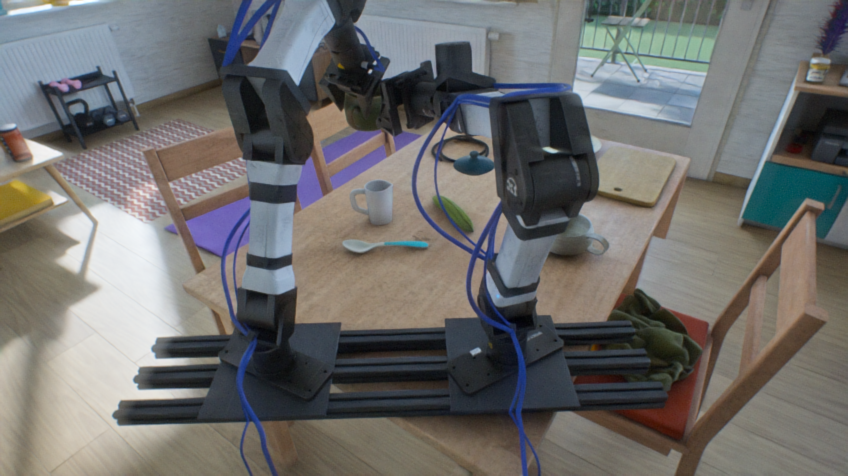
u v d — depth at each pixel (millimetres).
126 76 3813
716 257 2241
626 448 1493
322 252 1120
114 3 3674
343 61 853
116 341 1932
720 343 1292
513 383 760
